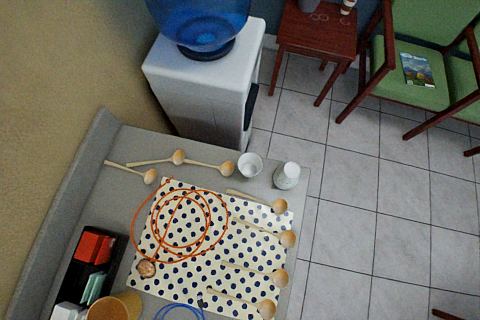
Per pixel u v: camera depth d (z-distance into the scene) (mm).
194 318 465
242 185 566
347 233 1400
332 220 1425
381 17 1288
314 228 1407
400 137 1640
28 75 344
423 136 1649
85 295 428
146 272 462
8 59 305
